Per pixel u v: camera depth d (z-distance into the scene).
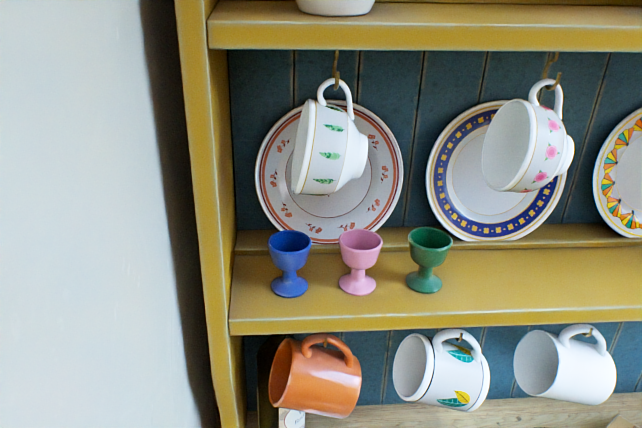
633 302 0.597
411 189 0.710
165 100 0.505
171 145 0.531
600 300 0.599
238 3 0.498
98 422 0.298
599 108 0.674
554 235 0.725
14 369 0.203
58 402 0.243
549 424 0.885
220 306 0.538
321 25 0.415
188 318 0.617
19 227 0.209
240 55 0.606
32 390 0.218
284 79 0.623
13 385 0.202
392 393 0.901
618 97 0.669
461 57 0.627
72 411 0.260
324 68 0.621
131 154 0.378
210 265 0.513
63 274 0.252
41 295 0.228
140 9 0.413
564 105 0.668
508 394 0.926
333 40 0.422
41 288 0.228
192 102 0.433
